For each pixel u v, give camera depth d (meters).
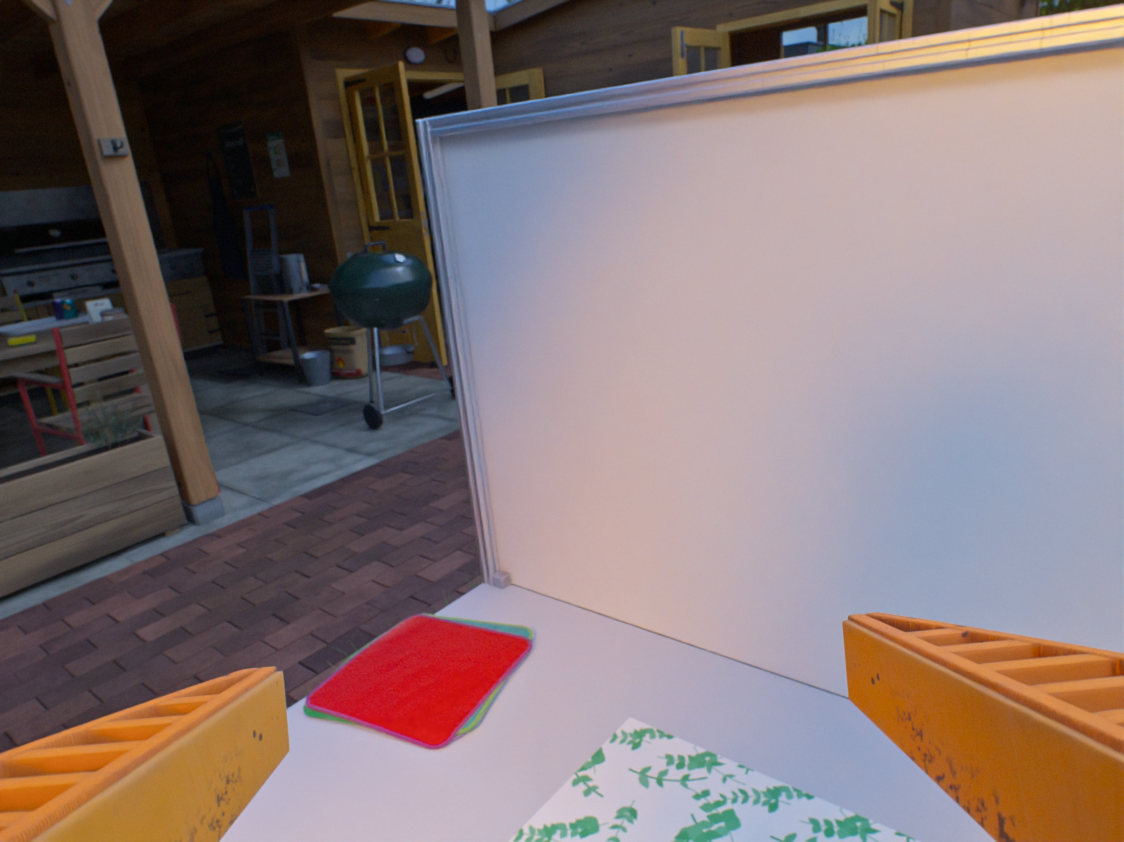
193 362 6.586
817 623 0.801
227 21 5.358
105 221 2.891
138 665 2.299
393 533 3.010
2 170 5.938
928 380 0.655
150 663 2.303
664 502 0.876
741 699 0.820
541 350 0.918
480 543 1.078
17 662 2.373
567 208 0.830
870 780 0.700
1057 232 0.565
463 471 3.576
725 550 0.844
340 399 4.943
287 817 0.721
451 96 8.141
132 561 2.990
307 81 5.152
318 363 5.327
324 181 5.357
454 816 0.704
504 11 5.855
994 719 0.073
